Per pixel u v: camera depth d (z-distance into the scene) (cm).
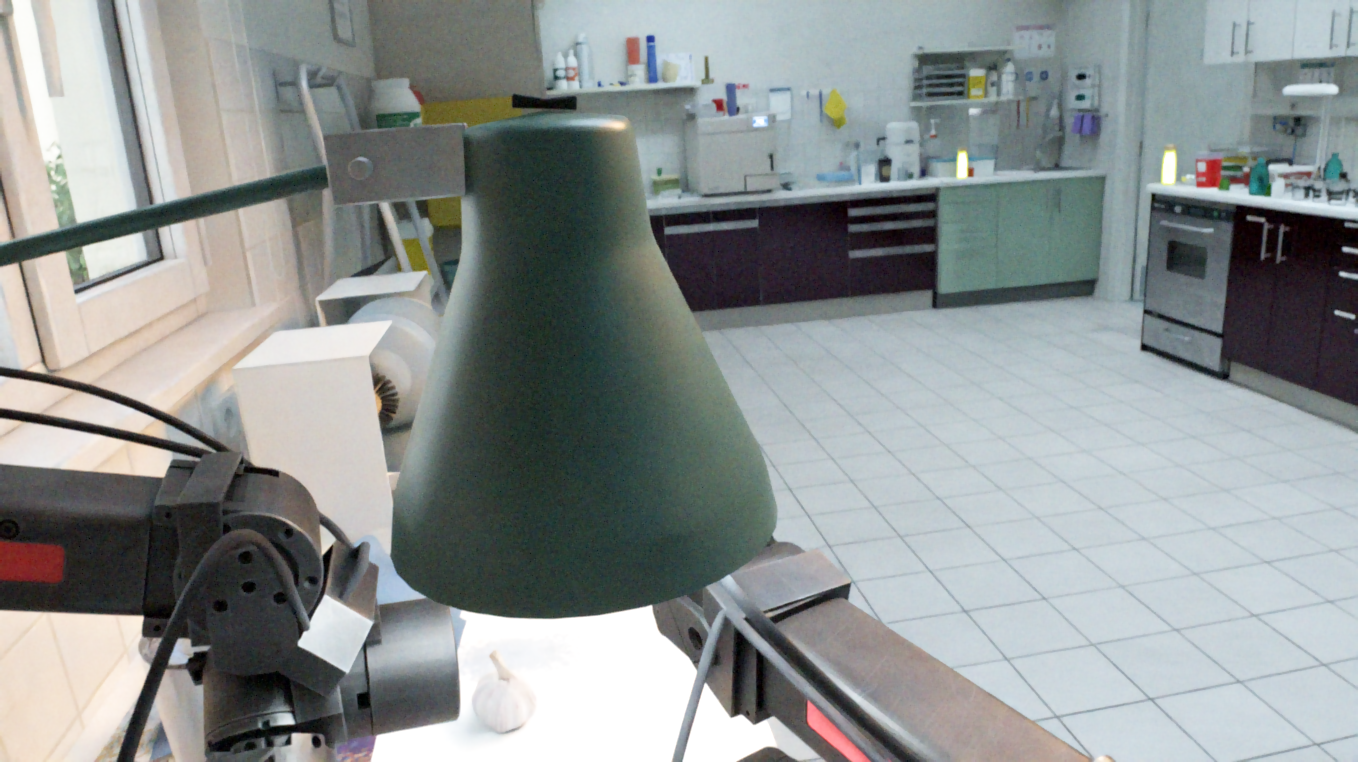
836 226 589.1
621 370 29.6
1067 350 501.8
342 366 104.9
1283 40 399.9
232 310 143.5
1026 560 281.2
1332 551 270.6
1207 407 399.6
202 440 44.7
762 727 76.9
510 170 29.1
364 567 41.2
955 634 245.3
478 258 30.5
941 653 237.4
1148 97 567.3
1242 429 371.6
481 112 284.1
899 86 624.3
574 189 29.3
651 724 78.1
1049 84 639.1
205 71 134.7
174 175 129.3
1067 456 357.9
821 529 312.0
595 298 29.6
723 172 565.7
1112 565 274.0
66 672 79.8
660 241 575.2
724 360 527.9
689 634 45.6
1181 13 556.2
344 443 107.4
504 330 29.6
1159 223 456.8
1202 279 436.9
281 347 111.7
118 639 89.8
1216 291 427.6
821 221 586.8
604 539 28.7
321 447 107.1
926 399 436.9
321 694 39.5
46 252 29.6
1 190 89.3
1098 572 270.7
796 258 591.0
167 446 41.6
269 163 159.3
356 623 40.7
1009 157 649.4
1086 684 219.9
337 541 44.8
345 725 41.5
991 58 628.8
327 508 109.2
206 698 40.5
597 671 86.2
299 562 38.7
